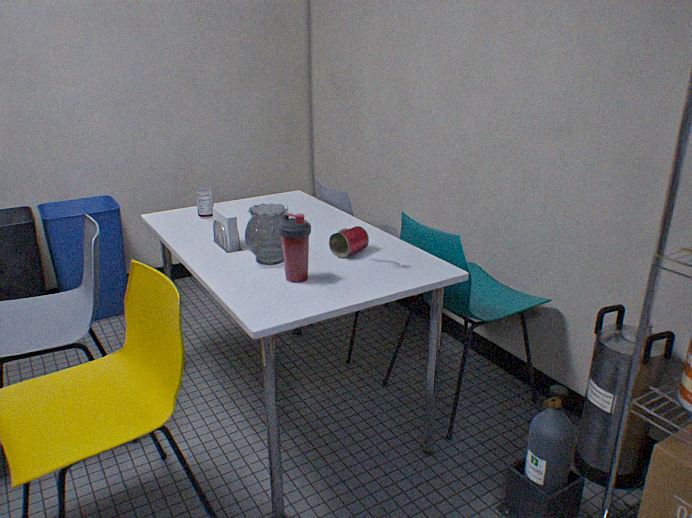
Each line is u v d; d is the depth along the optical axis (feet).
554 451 5.799
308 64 12.139
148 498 6.536
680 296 6.325
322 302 5.620
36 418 5.453
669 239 6.305
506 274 8.500
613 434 6.419
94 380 6.013
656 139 6.211
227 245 6.850
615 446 5.634
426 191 9.704
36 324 7.198
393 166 10.360
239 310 5.468
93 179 10.691
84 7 9.767
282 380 8.683
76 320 7.260
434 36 8.810
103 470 6.947
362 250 6.898
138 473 6.899
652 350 6.109
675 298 6.377
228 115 11.609
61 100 10.025
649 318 5.098
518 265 8.264
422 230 7.052
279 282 6.055
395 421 7.784
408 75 9.512
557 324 7.868
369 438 7.468
